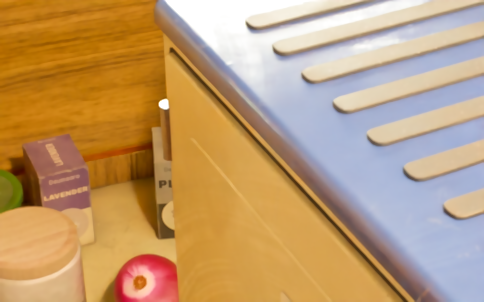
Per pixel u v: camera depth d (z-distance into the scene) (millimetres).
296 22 606
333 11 614
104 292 1386
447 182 494
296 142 521
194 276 681
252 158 561
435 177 496
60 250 1199
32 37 1423
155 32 1471
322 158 509
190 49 598
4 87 1444
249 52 582
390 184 493
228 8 619
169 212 1442
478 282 443
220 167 601
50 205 1408
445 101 544
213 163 607
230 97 567
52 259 1190
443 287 443
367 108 540
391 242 465
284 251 552
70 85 1470
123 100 1504
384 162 506
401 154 511
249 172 569
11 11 1399
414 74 563
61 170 1395
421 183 494
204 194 629
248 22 602
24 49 1428
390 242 466
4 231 1225
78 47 1448
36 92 1461
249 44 588
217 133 593
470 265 451
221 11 616
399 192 489
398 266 460
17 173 1503
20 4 1398
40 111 1475
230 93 565
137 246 1453
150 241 1460
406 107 540
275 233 560
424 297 447
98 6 1430
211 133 601
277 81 560
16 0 1394
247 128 568
